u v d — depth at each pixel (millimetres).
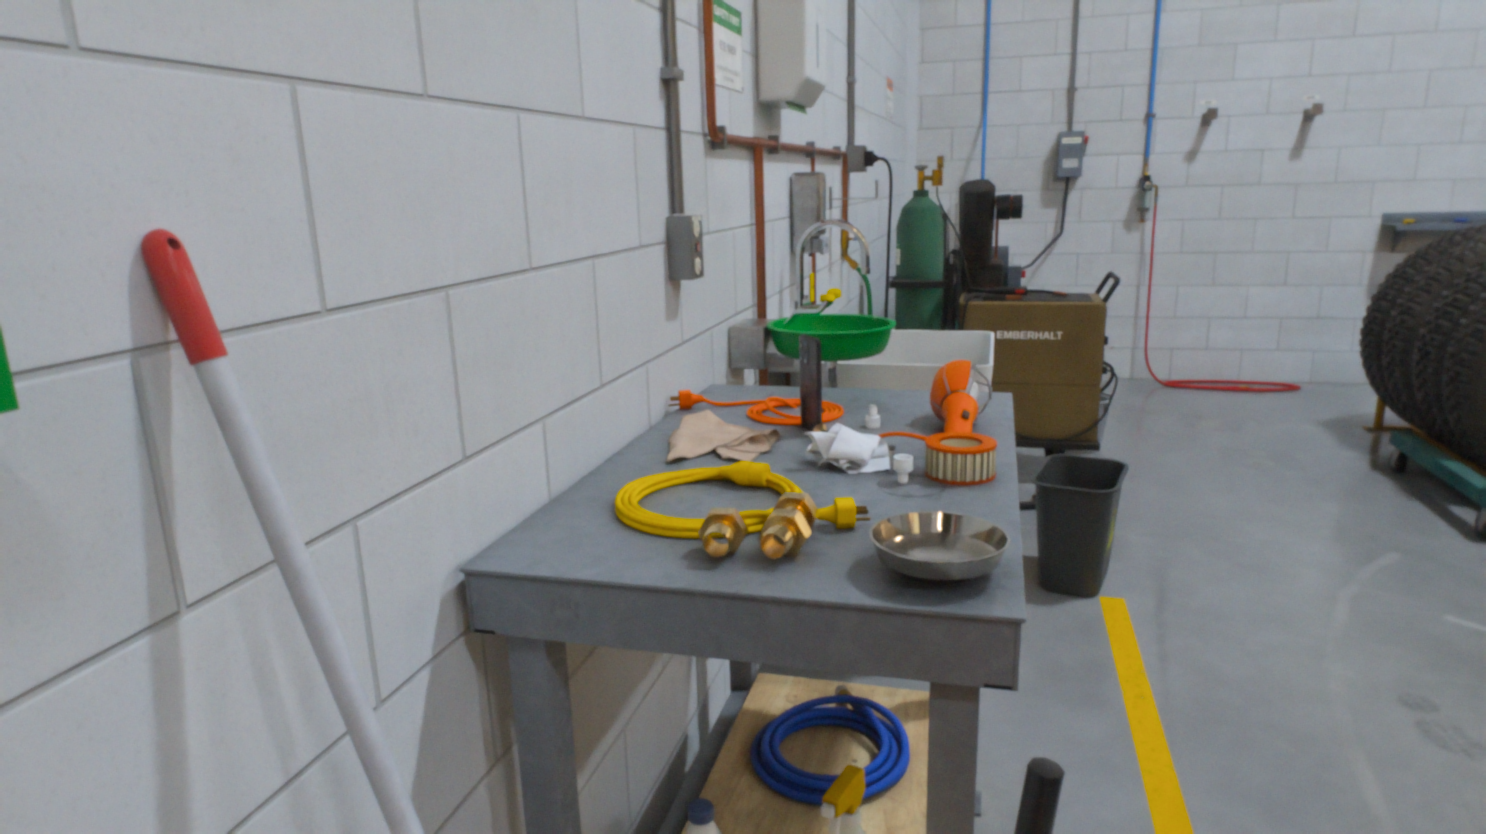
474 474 1123
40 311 604
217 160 736
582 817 1473
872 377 2430
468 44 1074
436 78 1016
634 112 1568
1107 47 5685
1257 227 5716
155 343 687
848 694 1957
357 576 920
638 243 1609
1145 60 5649
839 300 3730
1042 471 3094
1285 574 3124
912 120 6077
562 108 1310
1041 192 5987
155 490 692
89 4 628
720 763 1784
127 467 669
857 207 4111
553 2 1272
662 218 1719
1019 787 2081
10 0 578
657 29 1657
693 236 1746
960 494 1257
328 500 875
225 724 765
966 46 5889
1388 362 4276
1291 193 5623
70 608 631
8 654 592
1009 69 5857
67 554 628
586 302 1413
